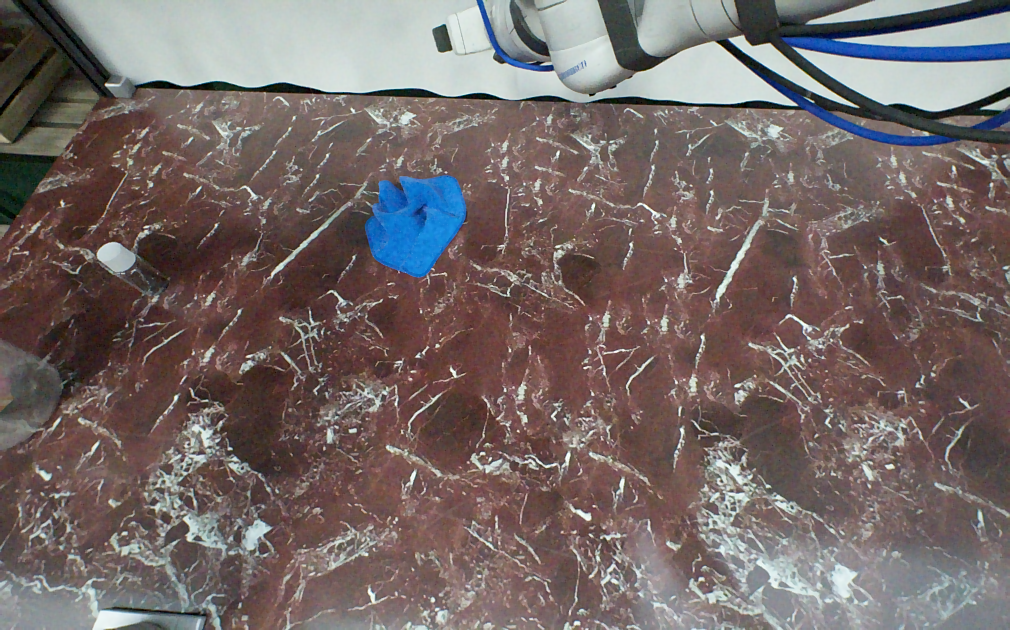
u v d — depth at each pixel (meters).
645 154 0.769
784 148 0.771
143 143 0.800
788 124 0.796
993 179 0.733
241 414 0.578
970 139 0.161
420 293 0.654
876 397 0.575
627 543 0.506
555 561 0.499
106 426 0.574
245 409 0.581
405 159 0.773
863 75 0.769
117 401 0.589
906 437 0.553
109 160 0.783
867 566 0.492
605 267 0.669
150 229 0.714
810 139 0.779
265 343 0.622
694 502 0.524
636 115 0.812
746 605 0.478
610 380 0.591
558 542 0.507
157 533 0.518
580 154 0.772
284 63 0.828
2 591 0.494
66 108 0.965
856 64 0.759
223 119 0.824
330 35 0.761
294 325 0.634
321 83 0.841
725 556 0.498
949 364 0.594
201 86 1.383
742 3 0.226
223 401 0.586
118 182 0.759
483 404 0.579
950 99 0.784
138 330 0.634
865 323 0.622
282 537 0.514
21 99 0.930
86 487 0.541
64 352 0.621
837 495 0.525
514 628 0.472
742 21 0.233
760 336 0.616
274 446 0.560
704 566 0.494
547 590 0.487
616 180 0.744
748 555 0.499
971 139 0.161
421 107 0.831
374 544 0.509
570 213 0.715
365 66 0.809
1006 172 0.739
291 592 0.490
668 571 0.493
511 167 0.761
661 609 0.477
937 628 0.466
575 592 0.485
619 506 0.523
